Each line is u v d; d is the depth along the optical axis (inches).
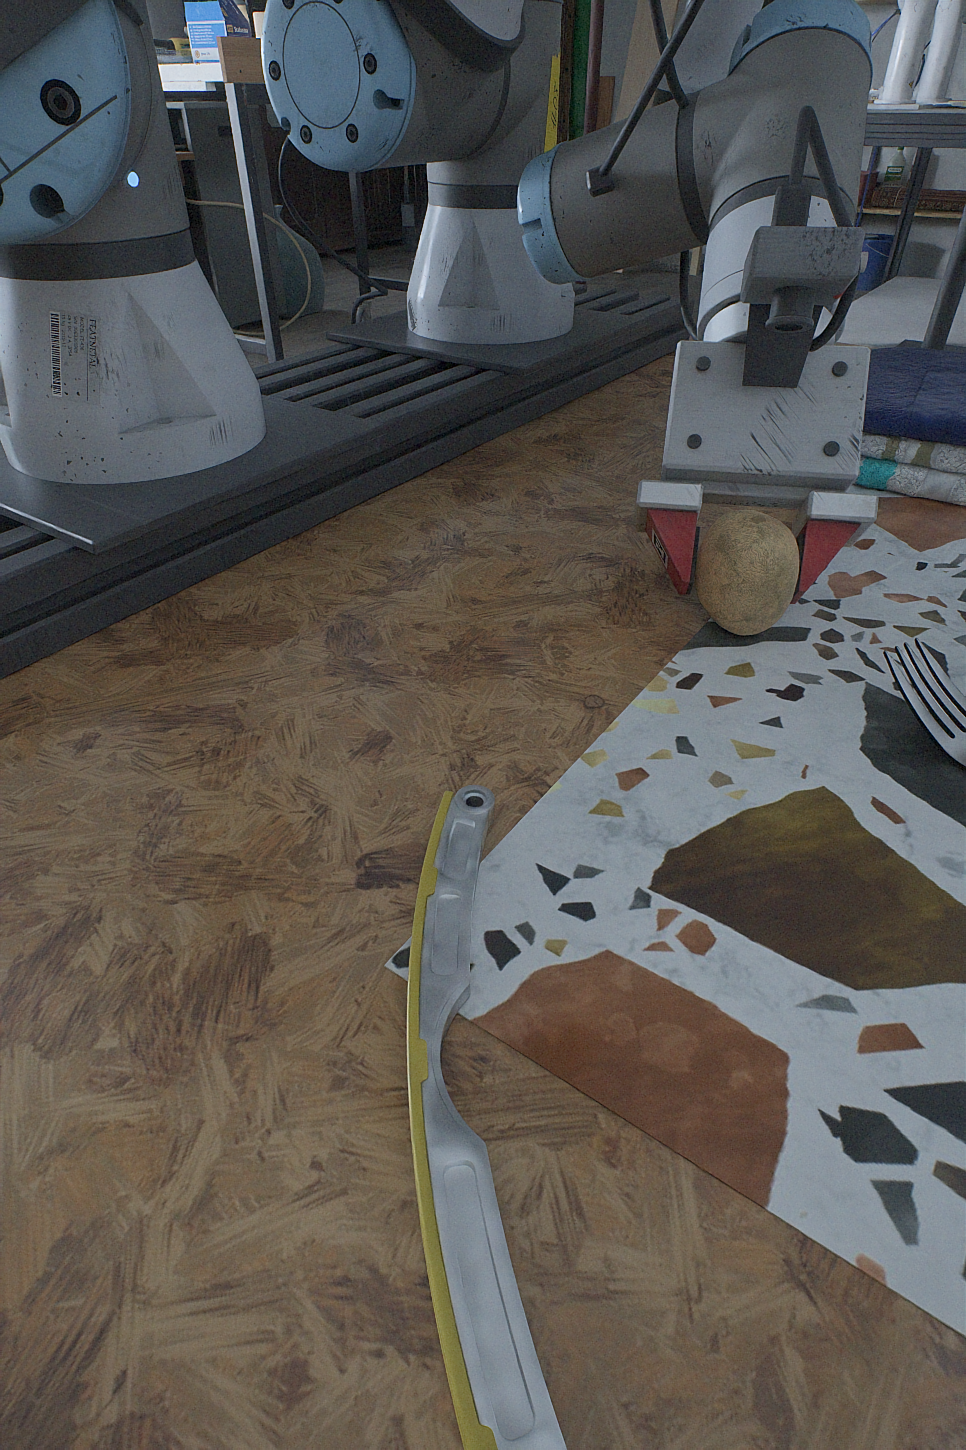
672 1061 7.78
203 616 14.51
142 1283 6.36
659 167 14.69
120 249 13.32
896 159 175.32
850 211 13.53
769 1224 6.68
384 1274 6.41
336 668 13.18
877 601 14.80
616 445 21.50
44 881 9.62
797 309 11.46
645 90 13.10
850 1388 5.84
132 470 14.58
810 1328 6.12
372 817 10.46
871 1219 6.68
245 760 11.36
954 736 11.42
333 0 15.58
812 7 13.38
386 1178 6.97
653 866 9.74
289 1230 6.66
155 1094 7.57
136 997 8.38
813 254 10.91
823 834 10.15
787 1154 7.09
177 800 10.72
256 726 11.97
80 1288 6.34
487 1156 6.77
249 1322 6.16
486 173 20.89
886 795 10.71
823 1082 7.61
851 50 13.42
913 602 14.76
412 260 216.84
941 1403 5.77
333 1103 7.49
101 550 12.90
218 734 11.83
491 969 8.60
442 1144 6.83
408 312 24.00
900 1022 8.09
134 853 9.97
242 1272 6.42
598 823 10.31
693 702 12.36
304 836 10.19
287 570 15.90
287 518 16.69
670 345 28.77
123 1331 6.12
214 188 134.40
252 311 149.01
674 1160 7.09
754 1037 7.97
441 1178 6.62
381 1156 7.12
